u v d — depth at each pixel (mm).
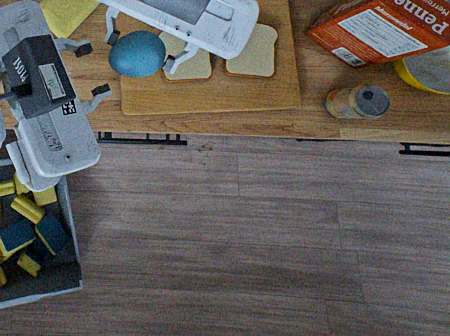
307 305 1613
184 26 458
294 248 1647
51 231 1543
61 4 819
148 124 830
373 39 737
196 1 373
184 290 1622
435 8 659
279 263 1638
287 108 813
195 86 821
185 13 384
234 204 1676
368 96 744
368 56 782
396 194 1681
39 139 414
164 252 1646
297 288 1623
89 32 864
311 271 1633
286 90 818
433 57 843
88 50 474
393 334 1599
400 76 816
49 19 817
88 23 868
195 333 1597
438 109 832
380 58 766
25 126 414
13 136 1728
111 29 490
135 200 1680
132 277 1631
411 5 660
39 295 1327
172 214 1670
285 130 826
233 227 1661
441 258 1642
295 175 1694
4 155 1715
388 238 1654
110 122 831
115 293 1621
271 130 827
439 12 658
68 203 1488
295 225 1662
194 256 1643
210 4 446
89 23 868
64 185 1499
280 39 836
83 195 1685
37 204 1609
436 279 1630
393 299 1618
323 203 1676
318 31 819
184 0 377
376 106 738
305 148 1713
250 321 1604
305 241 1651
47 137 420
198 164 1704
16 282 1486
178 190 1686
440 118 829
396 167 1699
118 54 479
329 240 1652
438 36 652
